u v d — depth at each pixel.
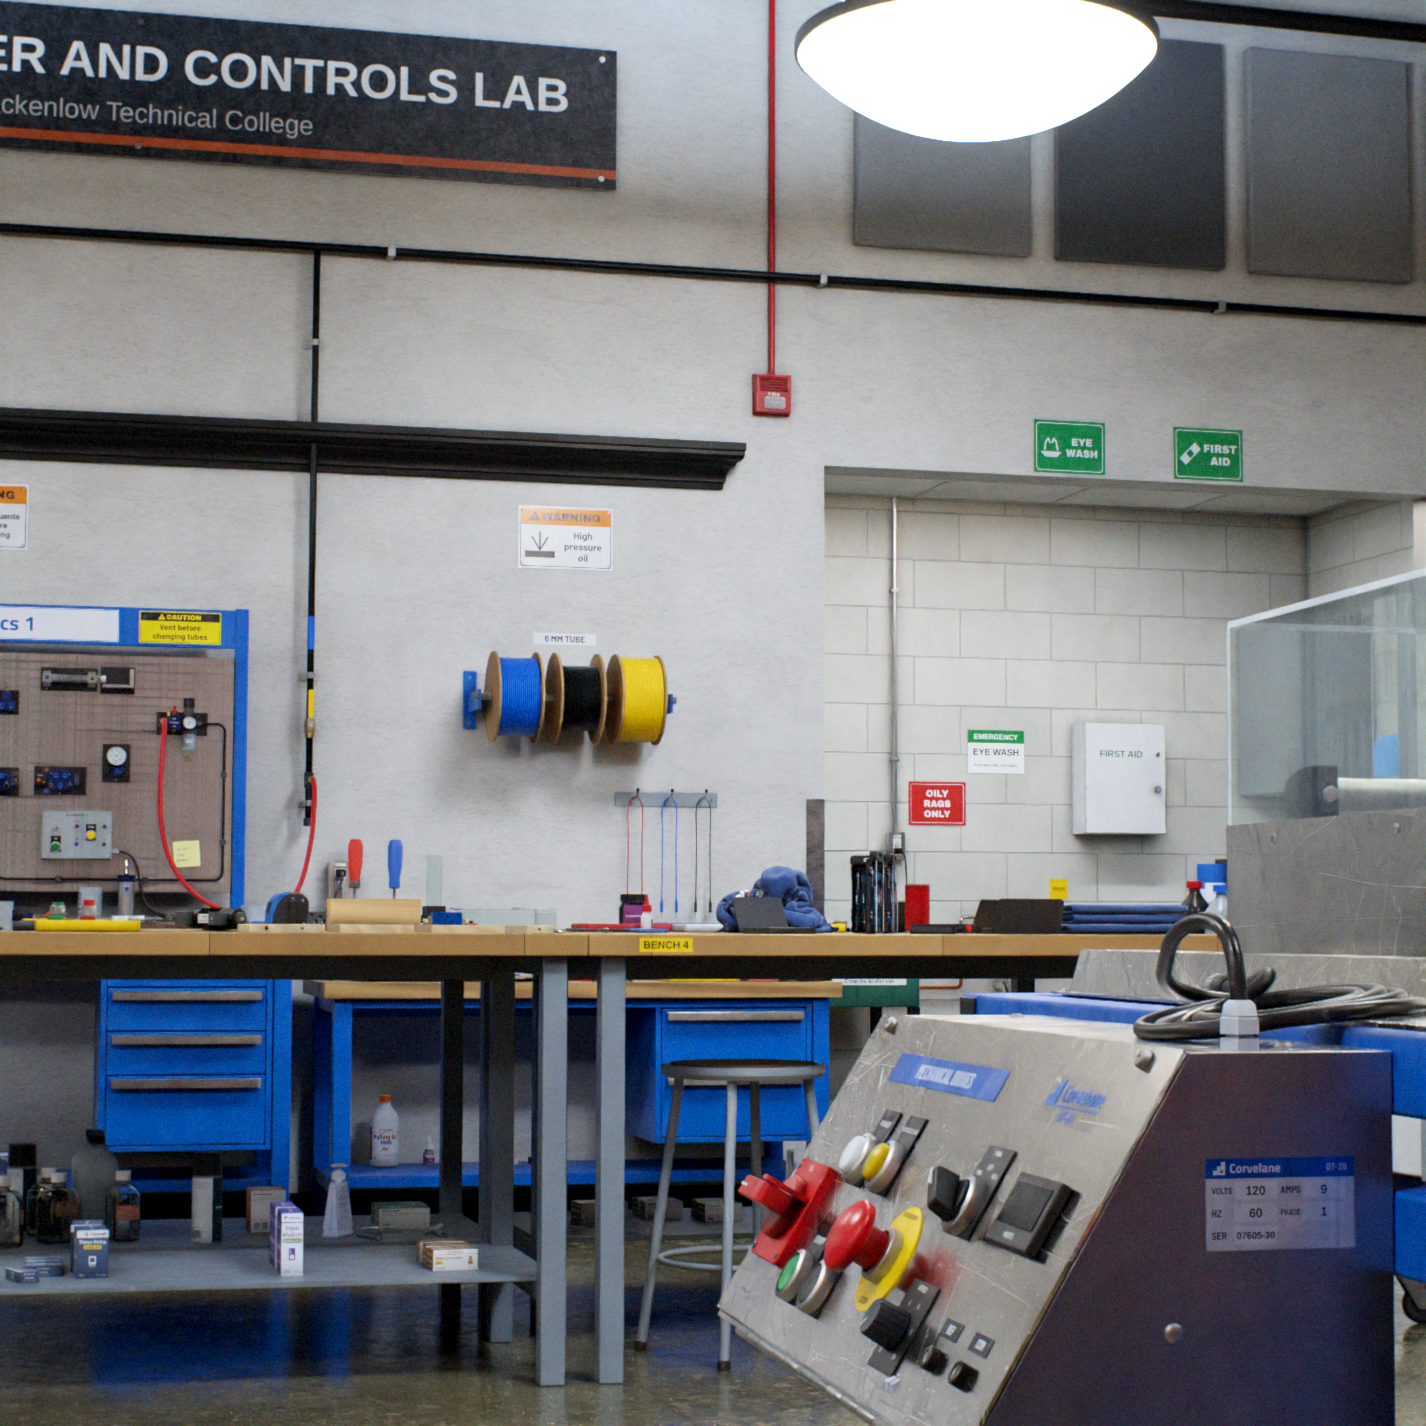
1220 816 11.639
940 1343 1.254
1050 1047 1.351
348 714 8.382
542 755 8.525
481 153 8.591
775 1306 1.522
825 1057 8.041
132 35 8.340
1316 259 9.275
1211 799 11.634
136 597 8.246
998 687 11.428
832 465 8.835
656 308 8.725
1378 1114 1.205
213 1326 6.191
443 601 8.482
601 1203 5.470
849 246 8.906
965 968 6.316
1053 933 5.834
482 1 8.655
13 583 8.157
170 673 8.096
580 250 8.676
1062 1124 1.273
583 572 8.601
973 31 6.583
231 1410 5.126
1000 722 11.419
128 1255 5.773
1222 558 11.730
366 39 8.524
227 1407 5.157
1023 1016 1.631
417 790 8.418
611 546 8.628
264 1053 7.625
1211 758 11.648
